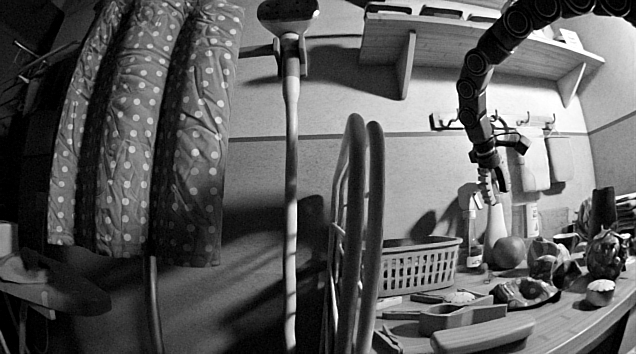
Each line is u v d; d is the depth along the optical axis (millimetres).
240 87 767
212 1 370
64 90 390
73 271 497
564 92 630
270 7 472
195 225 307
